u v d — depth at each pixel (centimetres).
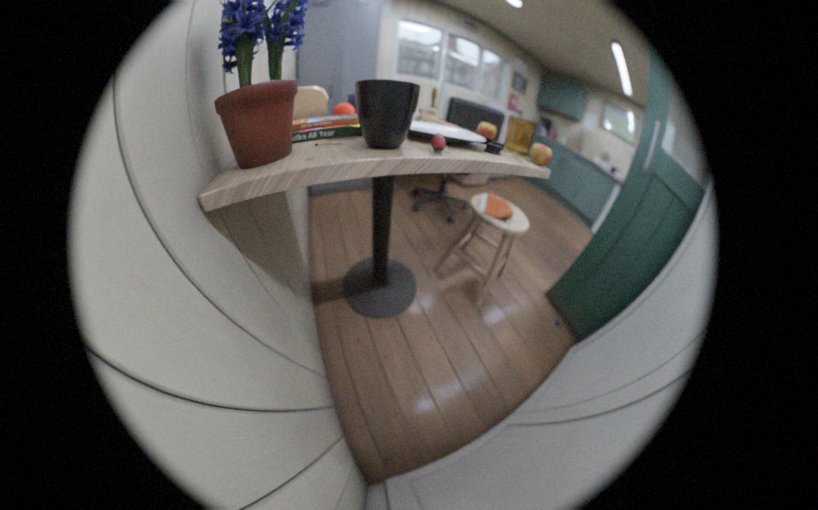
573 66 89.2
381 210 59.9
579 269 66.7
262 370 19.9
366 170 20.7
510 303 87.9
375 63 96.9
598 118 117.0
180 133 8.6
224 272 18.7
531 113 211.4
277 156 19.5
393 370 62.9
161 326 5.6
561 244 133.7
